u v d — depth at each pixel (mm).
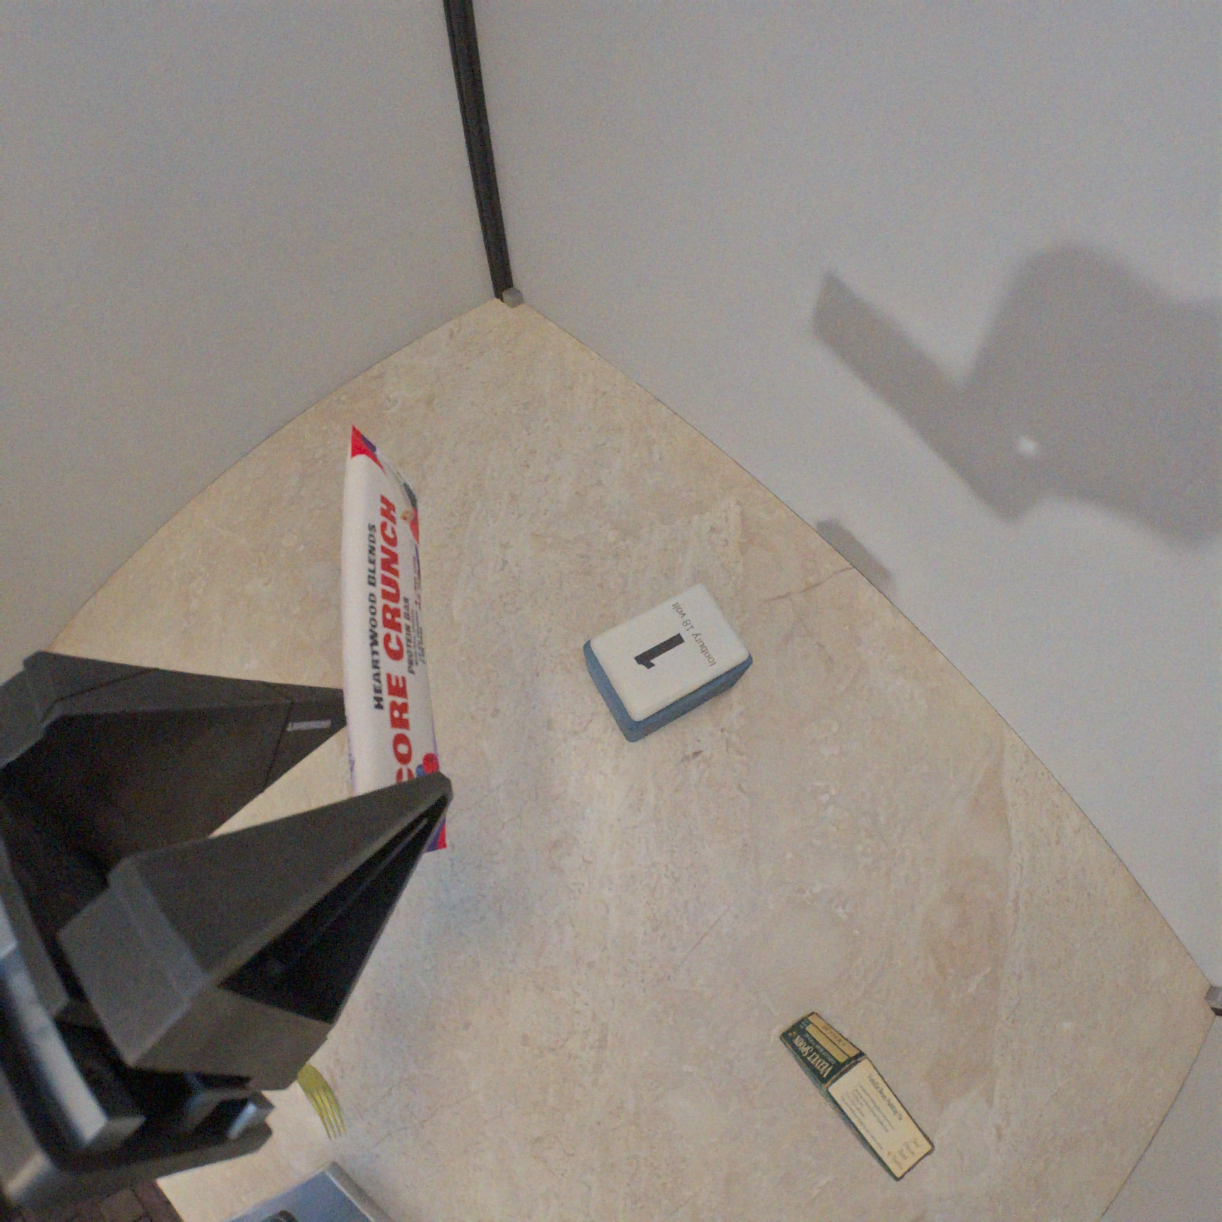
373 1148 235
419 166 373
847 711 388
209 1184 190
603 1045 287
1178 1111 206
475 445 477
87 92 131
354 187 347
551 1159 246
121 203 204
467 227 468
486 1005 295
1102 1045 260
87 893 60
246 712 109
